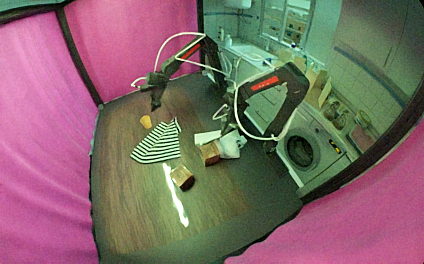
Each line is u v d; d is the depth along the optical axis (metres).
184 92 1.040
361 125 0.731
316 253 0.126
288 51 1.161
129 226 0.474
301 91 0.352
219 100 0.967
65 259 0.183
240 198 0.559
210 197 0.568
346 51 0.728
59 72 0.460
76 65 0.662
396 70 0.242
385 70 0.333
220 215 0.518
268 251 0.273
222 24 1.872
